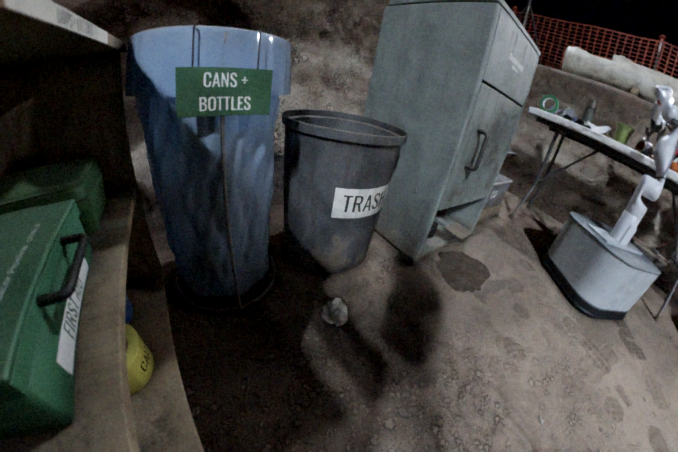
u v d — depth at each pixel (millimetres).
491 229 1307
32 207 194
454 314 730
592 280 755
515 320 733
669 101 554
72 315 161
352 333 622
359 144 558
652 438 308
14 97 189
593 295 750
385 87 803
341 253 754
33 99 215
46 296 118
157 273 551
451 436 412
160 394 330
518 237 1291
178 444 272
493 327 699
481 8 464
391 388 504
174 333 505
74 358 141
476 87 557
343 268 800
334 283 767
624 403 431
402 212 876
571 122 1039
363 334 625
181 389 351
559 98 1794
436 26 583
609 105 1430
